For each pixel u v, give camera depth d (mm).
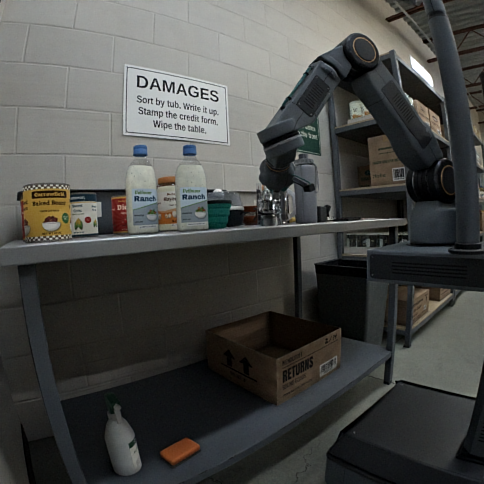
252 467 973
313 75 606
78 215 711
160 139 1421
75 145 1175
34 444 1004
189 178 762
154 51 1372
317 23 2210
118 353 1305
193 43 1508
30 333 496
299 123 604
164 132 1427
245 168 1750
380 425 809
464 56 4311
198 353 1572
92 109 1209
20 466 672
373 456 707
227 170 1672
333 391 1141
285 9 1968
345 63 628
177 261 1495
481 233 3593
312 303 2151
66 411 1007
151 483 686
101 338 1258
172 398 1153
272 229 833
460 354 1633
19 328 1040
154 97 1384
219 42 1613
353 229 1091
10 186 1018
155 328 1422
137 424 967
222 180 1652
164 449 802
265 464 985
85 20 1140
